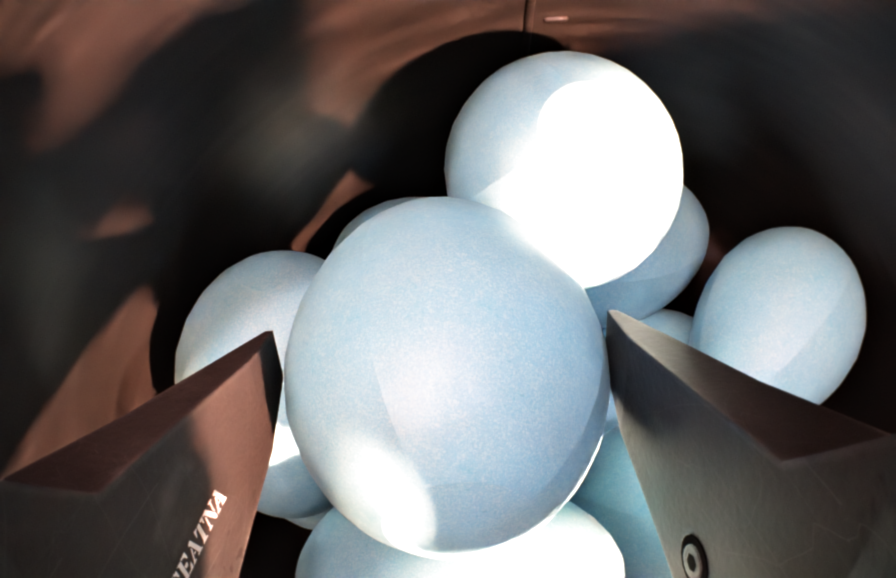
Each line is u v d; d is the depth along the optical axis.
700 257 0.213
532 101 0.128
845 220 0.181
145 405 0.081
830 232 0.193
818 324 0.160
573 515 0.126
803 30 0.125
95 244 0.119
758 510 0.061
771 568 0.058
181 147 0.125
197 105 0.118
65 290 0.116
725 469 0.069
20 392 0.110
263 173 0.160
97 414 0.139
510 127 0.130
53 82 0.083
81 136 0.097
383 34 0.136
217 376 0.091
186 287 0.163
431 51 0.151
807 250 0.171
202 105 0.119
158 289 0.150
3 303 0.099
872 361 0.198
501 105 0.133
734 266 0.183
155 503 0.069
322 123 0.159
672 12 0.138
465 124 0.143
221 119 0.128
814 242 0.174
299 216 0.197
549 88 0.128
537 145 0.126
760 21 0.130
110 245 0.124
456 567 0.114
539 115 0.126
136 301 0.143
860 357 0.206
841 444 0.057
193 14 0.096
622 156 0.124
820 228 0.197
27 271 0.102
